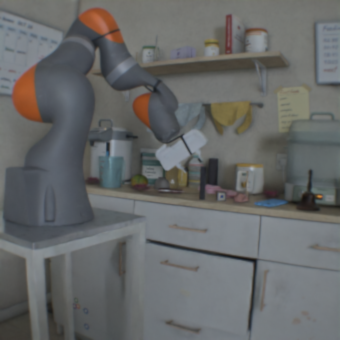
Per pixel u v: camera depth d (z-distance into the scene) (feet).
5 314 6.045
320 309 3.524
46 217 2.940
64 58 3.341
